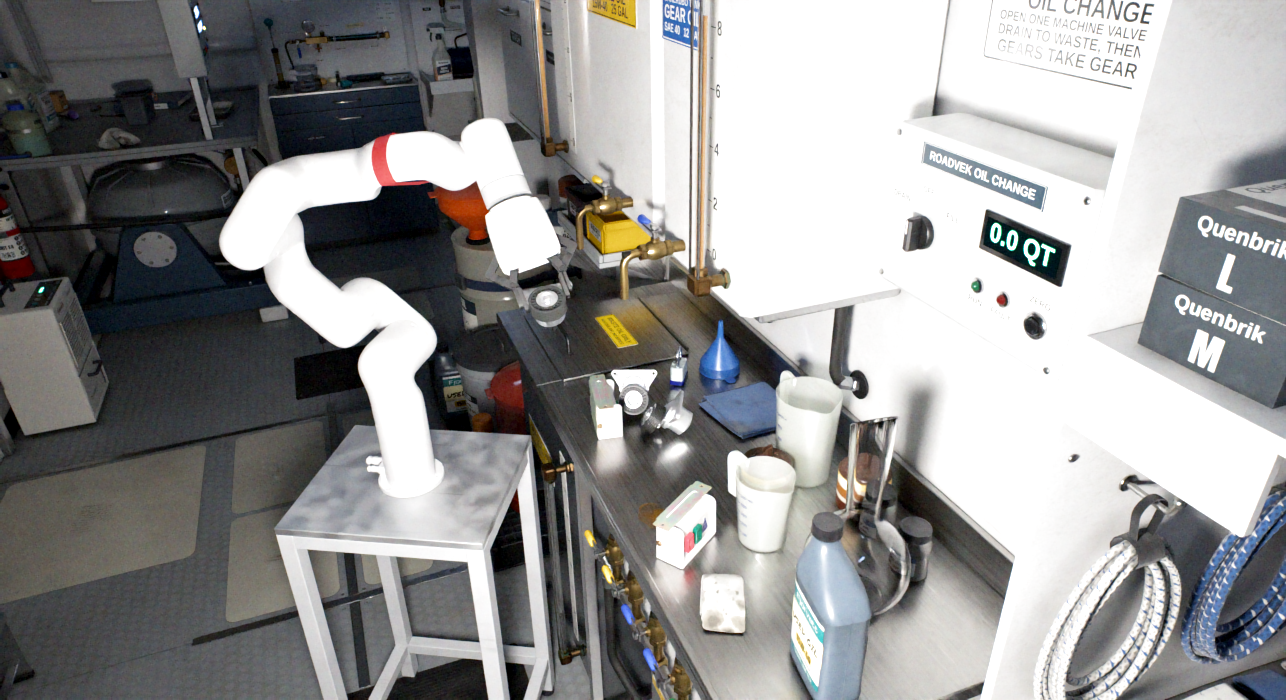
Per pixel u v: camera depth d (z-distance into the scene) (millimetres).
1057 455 880
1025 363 978
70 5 4214
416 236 5046
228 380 3591
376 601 2450
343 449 1772
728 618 1201
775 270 1209
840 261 1245
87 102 4396
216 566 2596
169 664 2269
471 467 1704
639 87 1430
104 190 3933
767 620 1217
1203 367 738
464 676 2205
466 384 2847
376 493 1639
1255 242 680
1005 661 1026
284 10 4521
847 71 1110
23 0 4152
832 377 1474
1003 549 1234
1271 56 734
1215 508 722
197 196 4026
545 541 2336
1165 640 1049
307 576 1622
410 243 4947
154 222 3680
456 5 4811
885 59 1122
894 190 1138
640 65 1407
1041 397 1118
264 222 1359
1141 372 761
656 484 1498
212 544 2684
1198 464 728
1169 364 760
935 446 1350
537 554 1917
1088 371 819
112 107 4309
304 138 4539
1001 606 1231
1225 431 700
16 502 2899
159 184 3946
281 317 4085
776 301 1235
